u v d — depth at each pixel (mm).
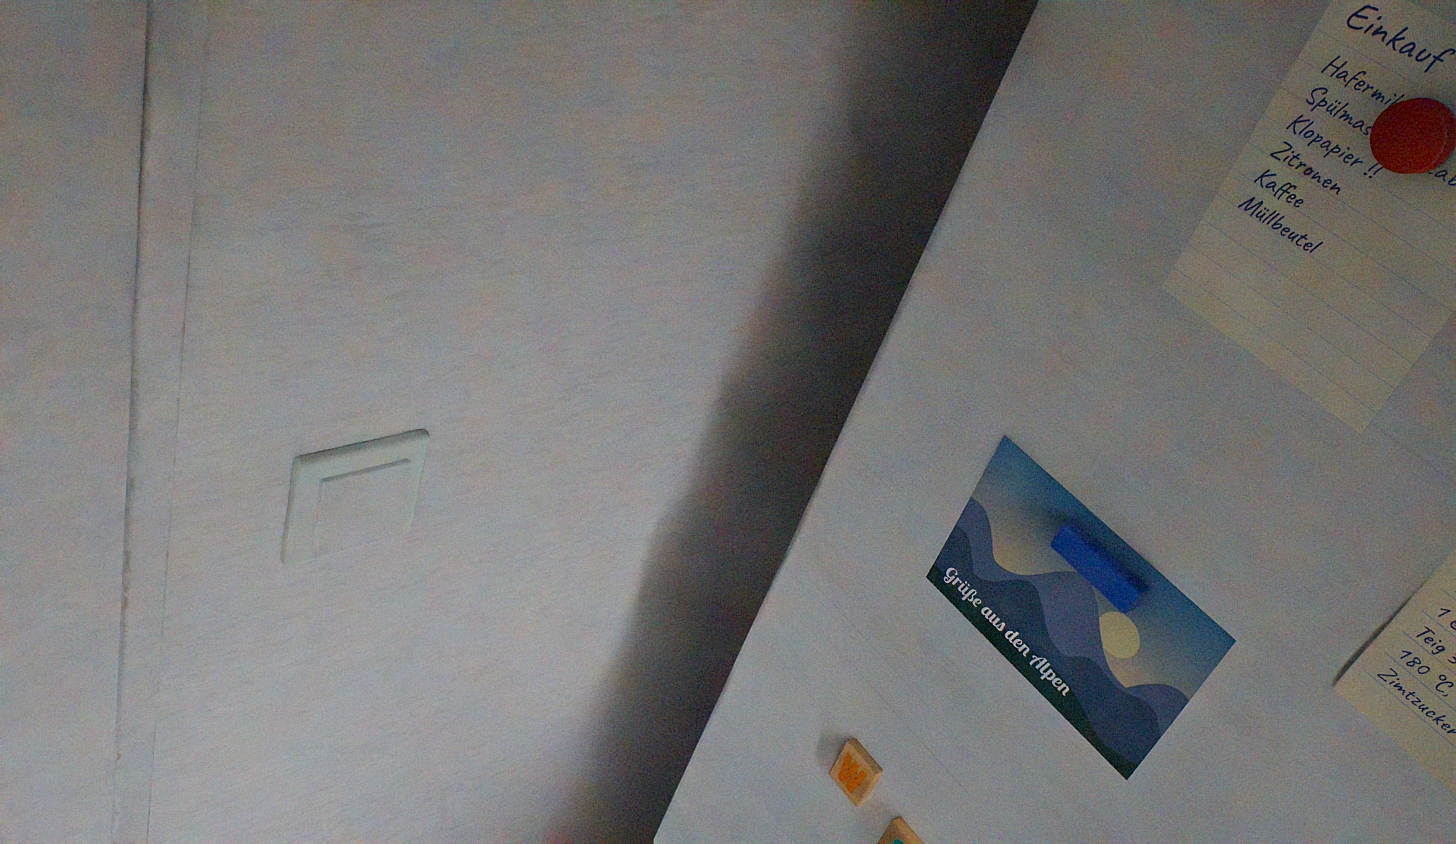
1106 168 599
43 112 497
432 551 848
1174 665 621
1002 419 672
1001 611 696
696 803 947
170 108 521
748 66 737
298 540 749
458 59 615
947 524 713
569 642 1031
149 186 538
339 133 602
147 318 578
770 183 815
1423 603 527
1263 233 548
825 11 746
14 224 518
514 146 670
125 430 616
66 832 780
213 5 527
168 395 612
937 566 724
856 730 801
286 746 889
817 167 834
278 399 684
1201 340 580
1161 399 600
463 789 1081
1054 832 697
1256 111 542
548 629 999
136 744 759
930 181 922
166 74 511
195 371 639
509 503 865
